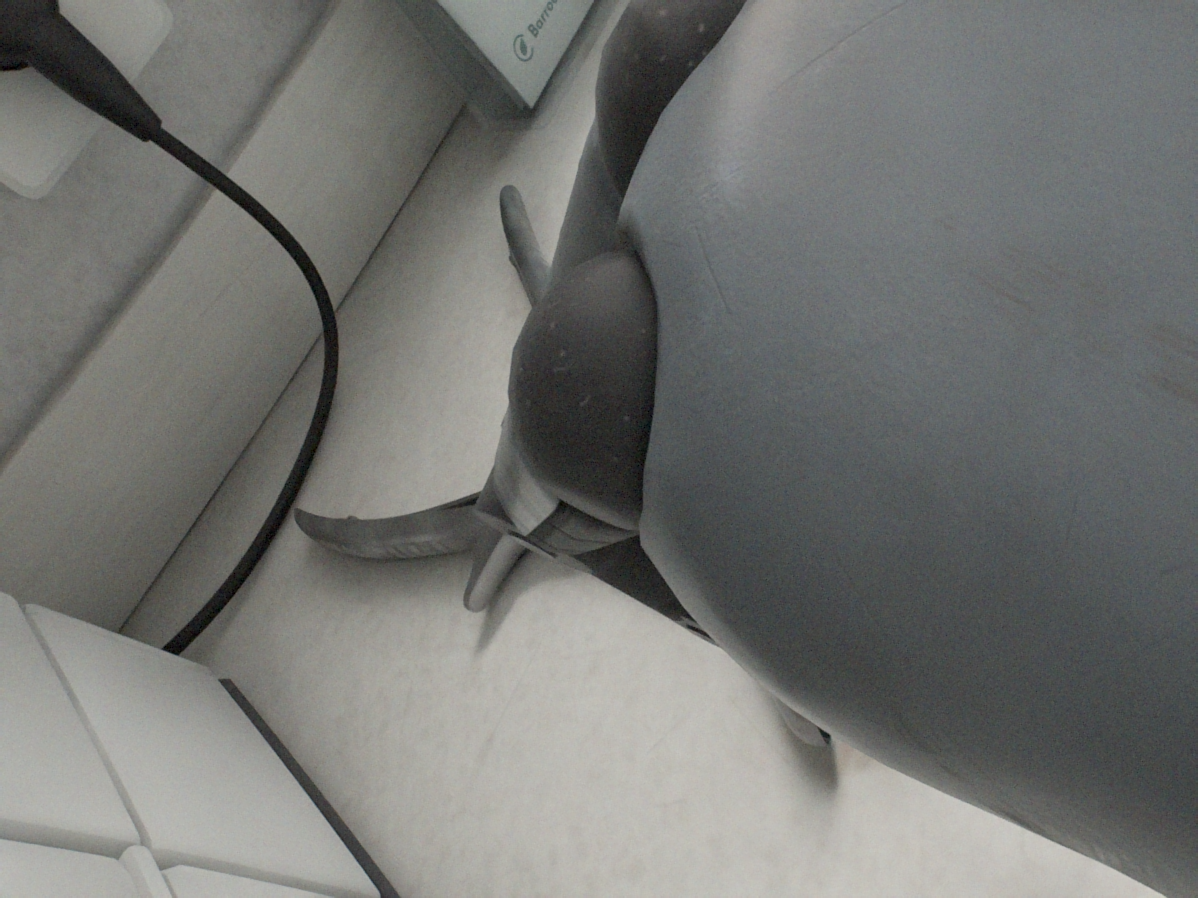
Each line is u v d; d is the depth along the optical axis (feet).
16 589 1.166
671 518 0.166
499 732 0.761
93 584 1.220
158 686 0.839
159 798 0.623
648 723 0.676
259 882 0.593
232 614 1.113
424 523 0.889
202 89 1.233
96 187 1.176
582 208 0.252
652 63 0.196
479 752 0.764
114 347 1.175
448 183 1.348
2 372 1.152
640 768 0.662
